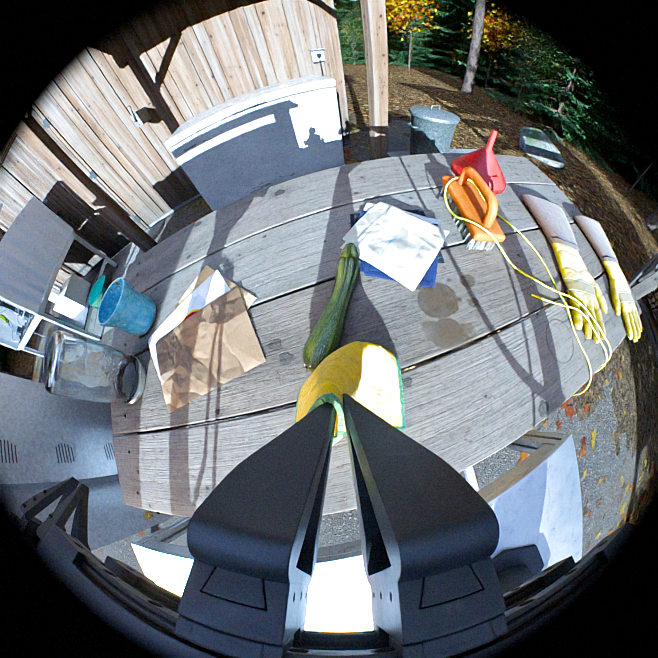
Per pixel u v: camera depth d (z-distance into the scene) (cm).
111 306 27.4
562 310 22.0
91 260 176.0
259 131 102.6
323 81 78.3
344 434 22.2
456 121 96.7
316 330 23.6
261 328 28.4
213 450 23.6
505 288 25.0
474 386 21.7
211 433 24.4
